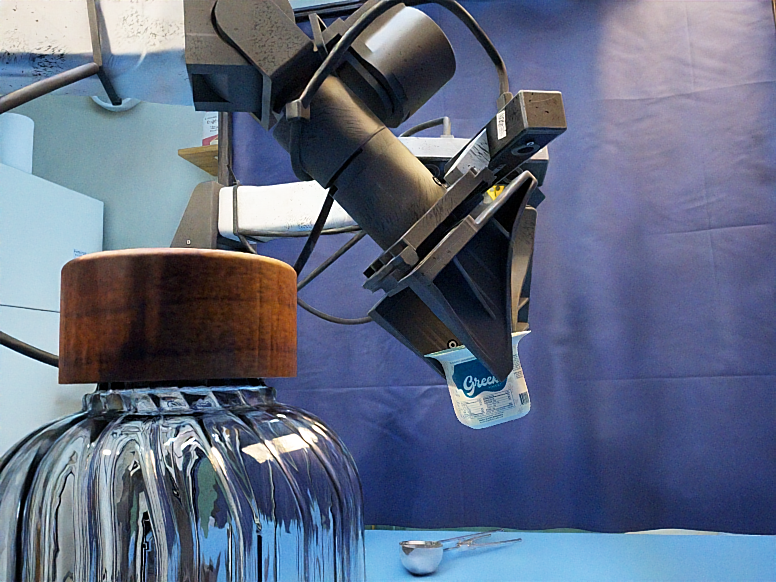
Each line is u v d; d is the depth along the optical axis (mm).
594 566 842
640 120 1106
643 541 956
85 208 2303
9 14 354
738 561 843
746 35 1076
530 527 1047
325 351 1162
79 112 2530
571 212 1107
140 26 363
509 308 376
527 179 380
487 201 594
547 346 1095
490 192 594
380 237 400
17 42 352
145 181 2414
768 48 1068
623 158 1095
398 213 386
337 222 657
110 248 2415
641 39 1123
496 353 371
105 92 389
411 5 1193
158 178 2402
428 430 1105
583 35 1136
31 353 330
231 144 1233
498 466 1087
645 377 1051
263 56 365
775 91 1058
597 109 1110
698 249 1059
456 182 394
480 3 1195
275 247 1205
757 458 985
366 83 401
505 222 385
